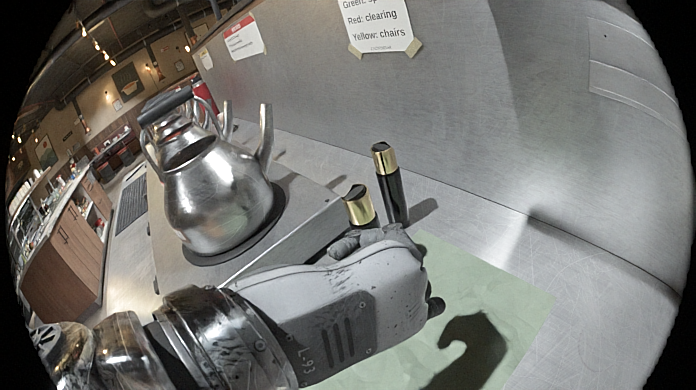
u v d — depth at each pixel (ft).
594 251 0.898
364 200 0.916
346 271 0.369
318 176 1.947
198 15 18.960
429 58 1.100
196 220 1.091
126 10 9.689
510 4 0.680
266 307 0.309
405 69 1.243
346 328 0.339
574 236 0.994
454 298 0.995
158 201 1.992
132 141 20.793
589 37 0.523
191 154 1.342
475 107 1.081
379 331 0.376
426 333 0.924
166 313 0.246
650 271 0.667
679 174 0.410
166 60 21.244
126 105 20.281
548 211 1.060
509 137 1.033
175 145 1.614
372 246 0.408
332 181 1.848
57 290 4.846
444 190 1.478
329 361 0.329
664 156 0.470
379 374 0.854
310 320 0.315
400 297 0.387
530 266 0.980
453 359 0.819
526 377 0.677
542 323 0.791
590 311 0.733
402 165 1.726
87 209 8.690
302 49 1.750
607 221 0.817
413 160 1.617
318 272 0.358
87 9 5.418
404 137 1.557
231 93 3.571
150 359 0.177
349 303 0.344
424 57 1.116
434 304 0.562
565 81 0.704
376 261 0.384
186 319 0.231
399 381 0.816
